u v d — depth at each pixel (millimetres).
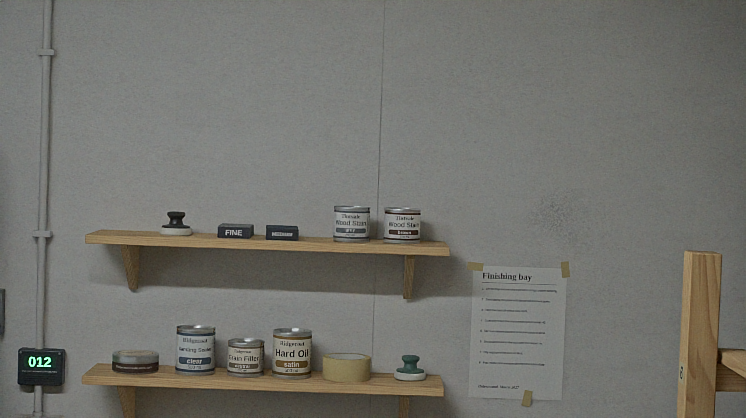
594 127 3100
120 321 3115
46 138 3067
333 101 3093
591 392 3131
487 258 3114
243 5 3081
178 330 3004
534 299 3117
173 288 3112
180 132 3095
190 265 3110
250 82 3090
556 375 3126
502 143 3101
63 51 3084
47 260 3107
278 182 3102
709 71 3095
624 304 3121
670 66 3094
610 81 3095
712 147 3104
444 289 3116
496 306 3116
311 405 3128
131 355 2991
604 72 3094
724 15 3089
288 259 3111
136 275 3079
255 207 3104
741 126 3102
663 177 3107
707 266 1967
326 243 2939
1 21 3079
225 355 3121
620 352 3126
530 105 3097
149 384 2952
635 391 3131
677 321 3124
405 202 3106
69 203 3101
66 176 3098
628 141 3102
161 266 3110
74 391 3123
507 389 3126
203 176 3100
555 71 3093
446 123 3097
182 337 2995
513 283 3115
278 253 3110
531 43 3090
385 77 3091
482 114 3097
